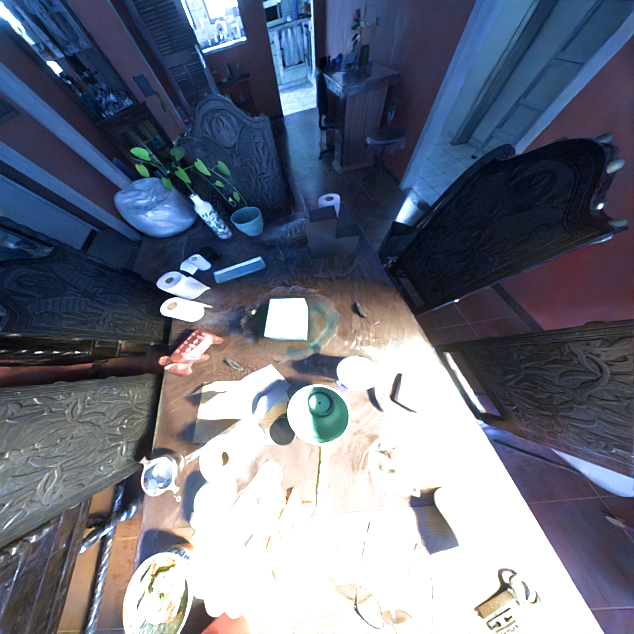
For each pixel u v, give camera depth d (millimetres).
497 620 288
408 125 1638
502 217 435
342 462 419
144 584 339
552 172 344
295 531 365
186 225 2173
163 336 797
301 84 4359
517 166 390
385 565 339
